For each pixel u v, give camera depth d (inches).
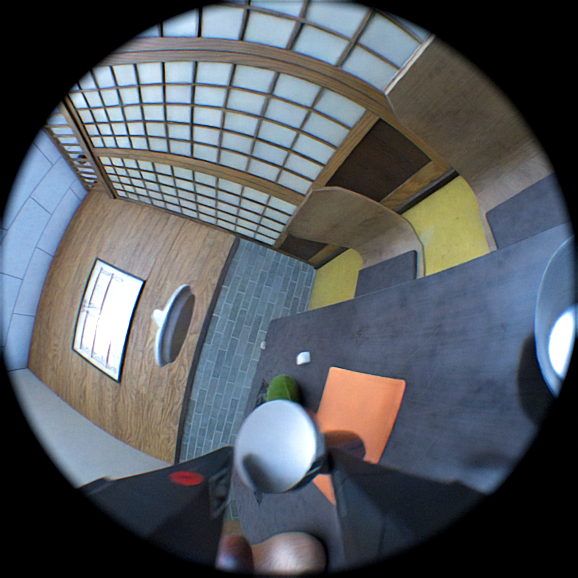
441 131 7.93
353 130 17.34
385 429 5.34
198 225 50.96
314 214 23.89
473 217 13.26
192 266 48.27
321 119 17.44
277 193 32.81
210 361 44.68
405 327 6.91
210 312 47.10
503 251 3.08
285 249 53.32
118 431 28.67
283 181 30.19
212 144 24.16
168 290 44.89
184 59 8.15
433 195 20.26
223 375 44.79
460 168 10.53
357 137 18.14
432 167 17.05
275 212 39.16
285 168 27.10
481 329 3.53
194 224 50.63
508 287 2.79
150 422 34.28
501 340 2.67
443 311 5.30
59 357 25.58
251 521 8.13
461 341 4.16
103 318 36.06
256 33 6.28
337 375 9.98
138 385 36.21
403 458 3.82
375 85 10.39
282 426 3.18
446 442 2.82
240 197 36.23
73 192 30.20
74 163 23.28
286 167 27.02
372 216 22.38
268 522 6.57
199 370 43.14
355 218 23.56
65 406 20.85
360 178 24.80
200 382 42.52
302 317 18.72
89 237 37.65
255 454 2.98
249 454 3.06
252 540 5.85
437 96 5.16
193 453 35.63
